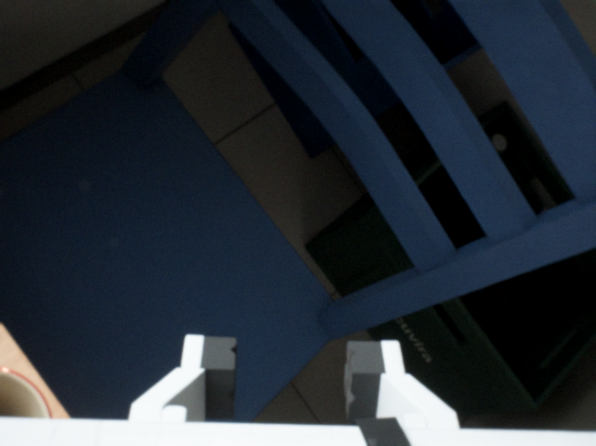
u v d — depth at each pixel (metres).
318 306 1.108
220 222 1.078
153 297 1.023
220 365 0.253
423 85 0.810
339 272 1.596
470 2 0.736
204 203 1.074
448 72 1.649
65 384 0.962
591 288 1.630
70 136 1.024
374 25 0.804
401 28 0.797
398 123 1.779
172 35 0.970
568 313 1.646
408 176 0.900
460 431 0.223
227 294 1.061
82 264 0.998
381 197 0.924
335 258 1.577
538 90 0.735
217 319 1.050
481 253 0.853
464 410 1.562
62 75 1.491
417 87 0.817
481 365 1.446
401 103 1.769
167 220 1.050
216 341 0.262
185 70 1.611
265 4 0.874
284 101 1.649
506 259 0.836
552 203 1.640
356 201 1.693
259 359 1.060
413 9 1.554
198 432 0.216
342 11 0.818
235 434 0.216
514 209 0.805
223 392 0.256
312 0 1.441
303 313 1.097
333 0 0.815
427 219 0.898
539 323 1.668
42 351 0.960
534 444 0.219
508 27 0.724
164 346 1.016
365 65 1.425
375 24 0.802
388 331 1.594
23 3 1.106
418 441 0.217
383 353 0.262
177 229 1.053
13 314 0.956
